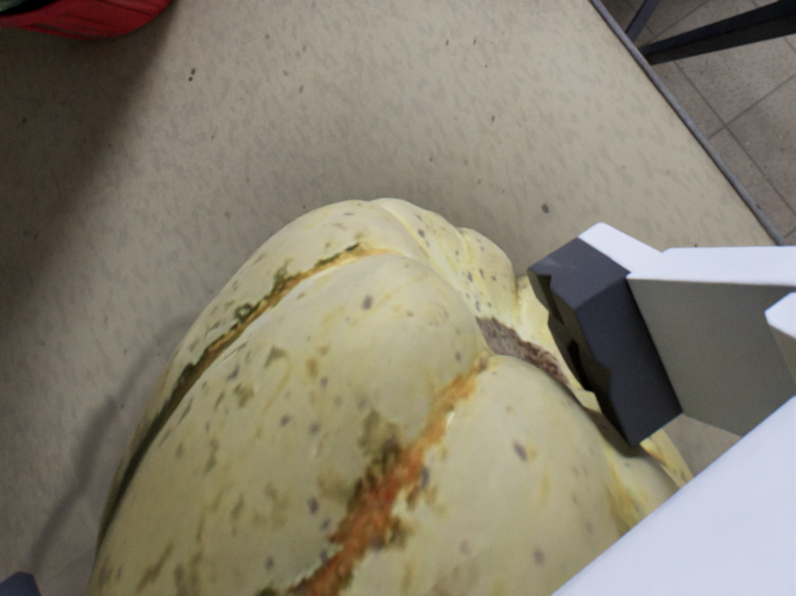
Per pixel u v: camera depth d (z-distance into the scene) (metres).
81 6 0.120
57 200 0.136
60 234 0.134
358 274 0.065
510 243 0.127
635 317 0.058
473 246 0.103
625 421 0.056
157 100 0.141
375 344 0.055
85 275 0.131
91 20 0.128
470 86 0.136
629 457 0.056
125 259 0.131
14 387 0.126
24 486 0.121
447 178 0.131
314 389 0.053
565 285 0.062
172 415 0.062
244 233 0.131
